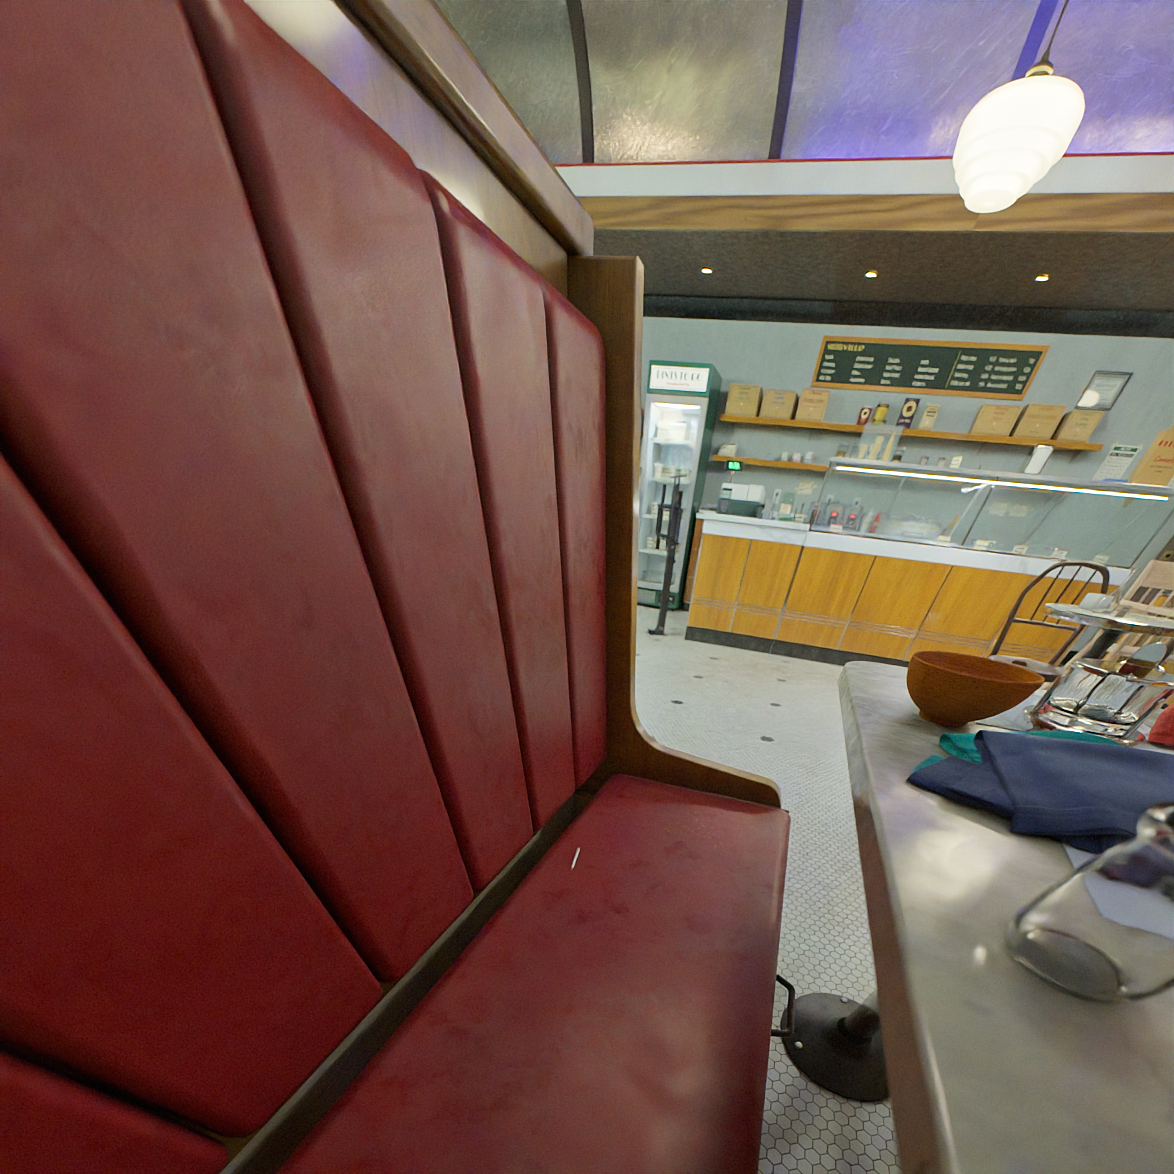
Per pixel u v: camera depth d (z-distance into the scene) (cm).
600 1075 42.8
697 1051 45.6
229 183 19.9
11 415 16.4
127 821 22.2
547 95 276.6
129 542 19.8
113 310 17.8
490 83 33.9
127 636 20.8
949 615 341.9
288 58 20.9
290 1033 34.7
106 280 17.4
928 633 353.4
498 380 37.7
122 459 19.0
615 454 59.4
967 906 22.2
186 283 19.4
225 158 19.6
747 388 405.7
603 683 78.4
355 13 26.4
